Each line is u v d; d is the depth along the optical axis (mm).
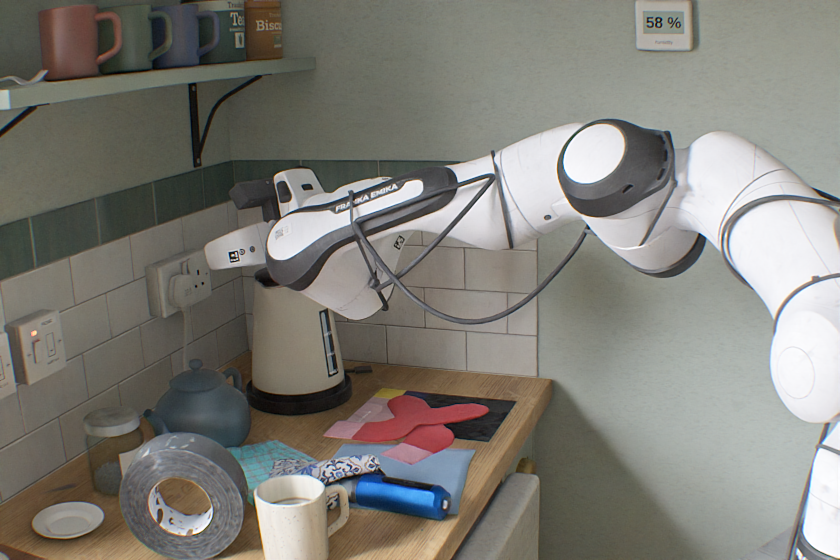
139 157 1474
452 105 1571
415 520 1146
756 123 1402
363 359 1739
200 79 1280
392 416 1478
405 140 1615
